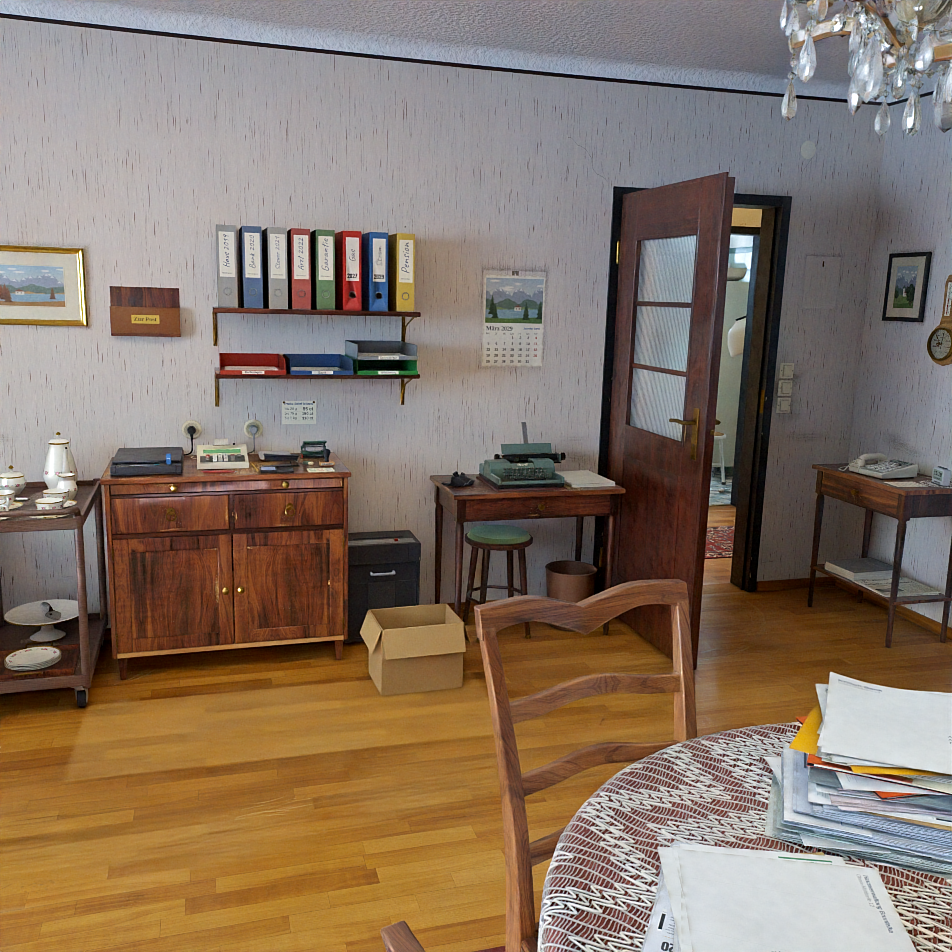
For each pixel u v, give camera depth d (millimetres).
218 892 2386
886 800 1255
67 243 3706
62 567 3938
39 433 3811
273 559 3698
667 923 1100
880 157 4665
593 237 4321
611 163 4276
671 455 3906
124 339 3832
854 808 1253
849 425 4926
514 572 4540
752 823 1328
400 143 3992
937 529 4389
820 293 4720
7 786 2866
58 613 3690
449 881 2449
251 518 3638
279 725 3291
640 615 4231
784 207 4557
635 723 3378
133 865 2489
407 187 4036
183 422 3961
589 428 4504
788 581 4992
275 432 4079
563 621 1608
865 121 4602
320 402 4109
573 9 3422
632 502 4274
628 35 3740
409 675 3565
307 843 2600
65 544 3923
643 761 1483
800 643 4218
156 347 3873
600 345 4436
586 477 4258
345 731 3258
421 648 3521
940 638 4288
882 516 4736
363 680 3686
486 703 3508
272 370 3674
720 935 1059
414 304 4143
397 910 2331
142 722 3294
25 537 3874
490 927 2278
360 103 3915
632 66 4186
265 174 3863
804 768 1390
